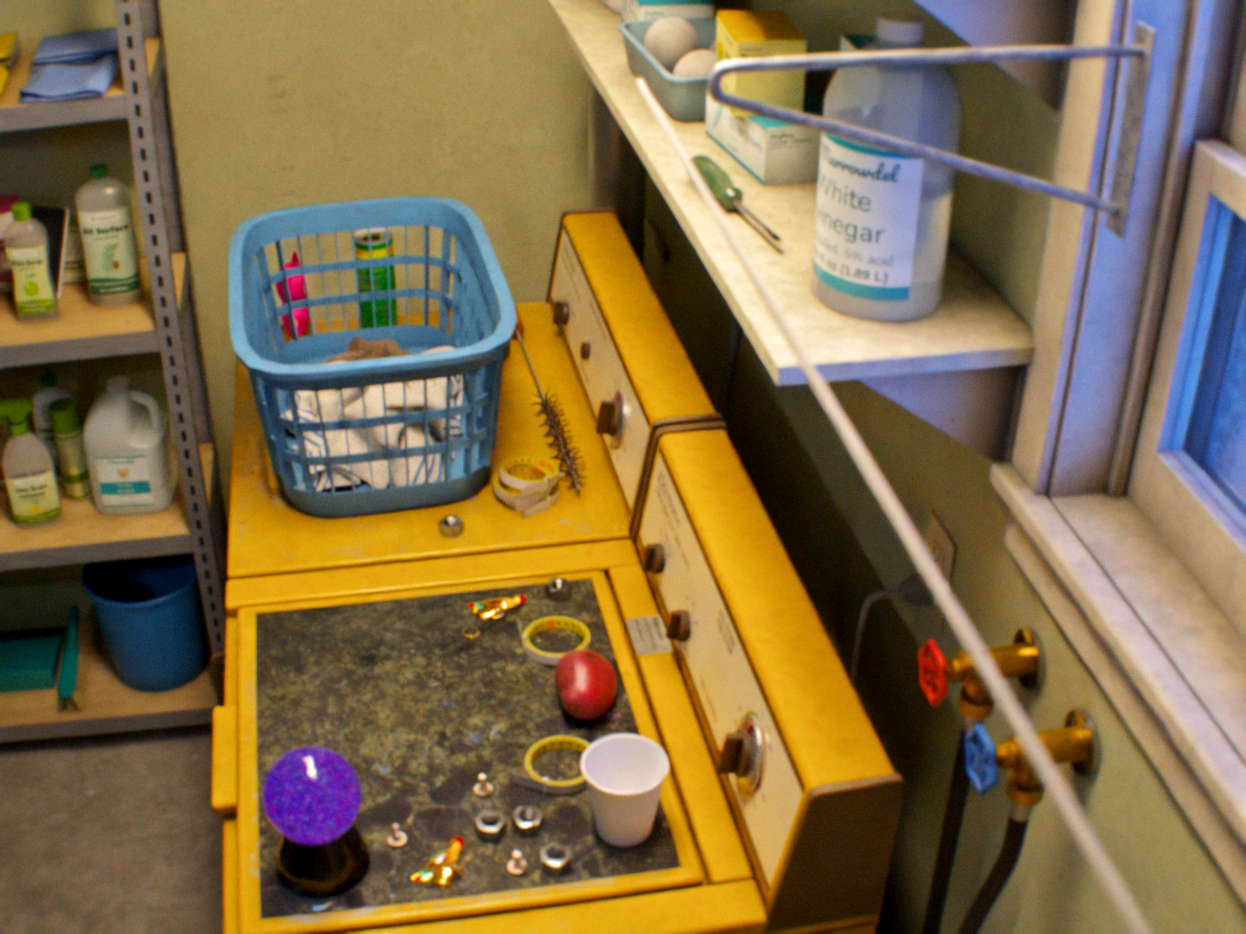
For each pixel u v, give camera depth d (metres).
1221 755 1.014
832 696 1.503
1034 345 1.270
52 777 2.899
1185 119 1.109
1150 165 1.138
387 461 2.026
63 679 2.918
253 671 1.779
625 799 1.491
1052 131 1.217
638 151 1.693
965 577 1.510
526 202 2.879
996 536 1.424
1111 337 1.220
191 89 2.627
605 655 1.813
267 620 1.862
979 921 1.392
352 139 2.742
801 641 1.578
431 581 1.942
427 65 2.694
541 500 2.080
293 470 2.035
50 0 2.482
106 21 2.525
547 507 2.087
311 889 1.469
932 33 1.440
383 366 1.902
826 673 1.533
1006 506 1.395
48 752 2.961
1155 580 1.195
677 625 1.773
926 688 1.360
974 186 1.389
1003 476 1.331
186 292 2.695
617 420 2.109
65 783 2.886
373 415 2.075
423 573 1.956
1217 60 1.098
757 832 1.520
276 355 2.376
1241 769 1.001
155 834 2.779
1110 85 1.099
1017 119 1.280
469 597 1.909
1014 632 1.401
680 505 1.836
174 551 2.740
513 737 1.687
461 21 2.662
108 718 2.917
